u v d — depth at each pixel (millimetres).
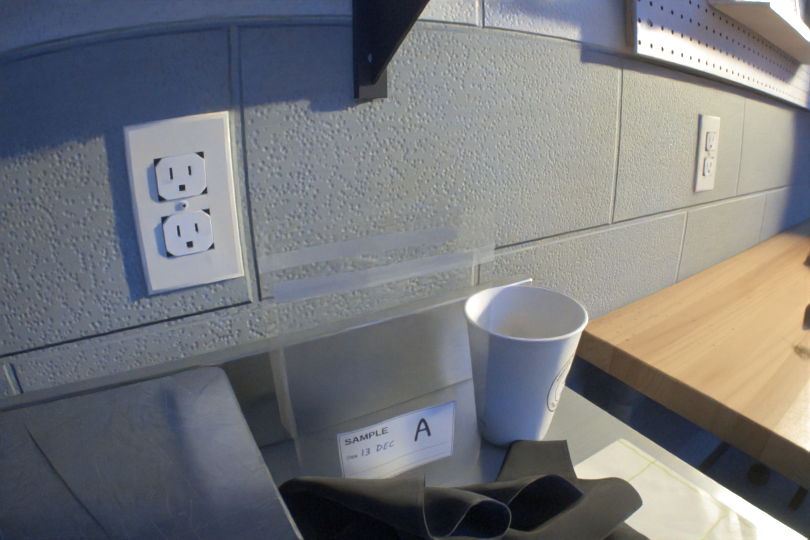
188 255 308
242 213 324
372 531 258
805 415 348
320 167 343
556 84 433
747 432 363
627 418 560
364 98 333
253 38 288
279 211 338
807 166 998
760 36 609
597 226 527
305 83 317
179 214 296
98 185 265
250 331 354
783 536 231
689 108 570
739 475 1065
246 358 335
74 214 262
